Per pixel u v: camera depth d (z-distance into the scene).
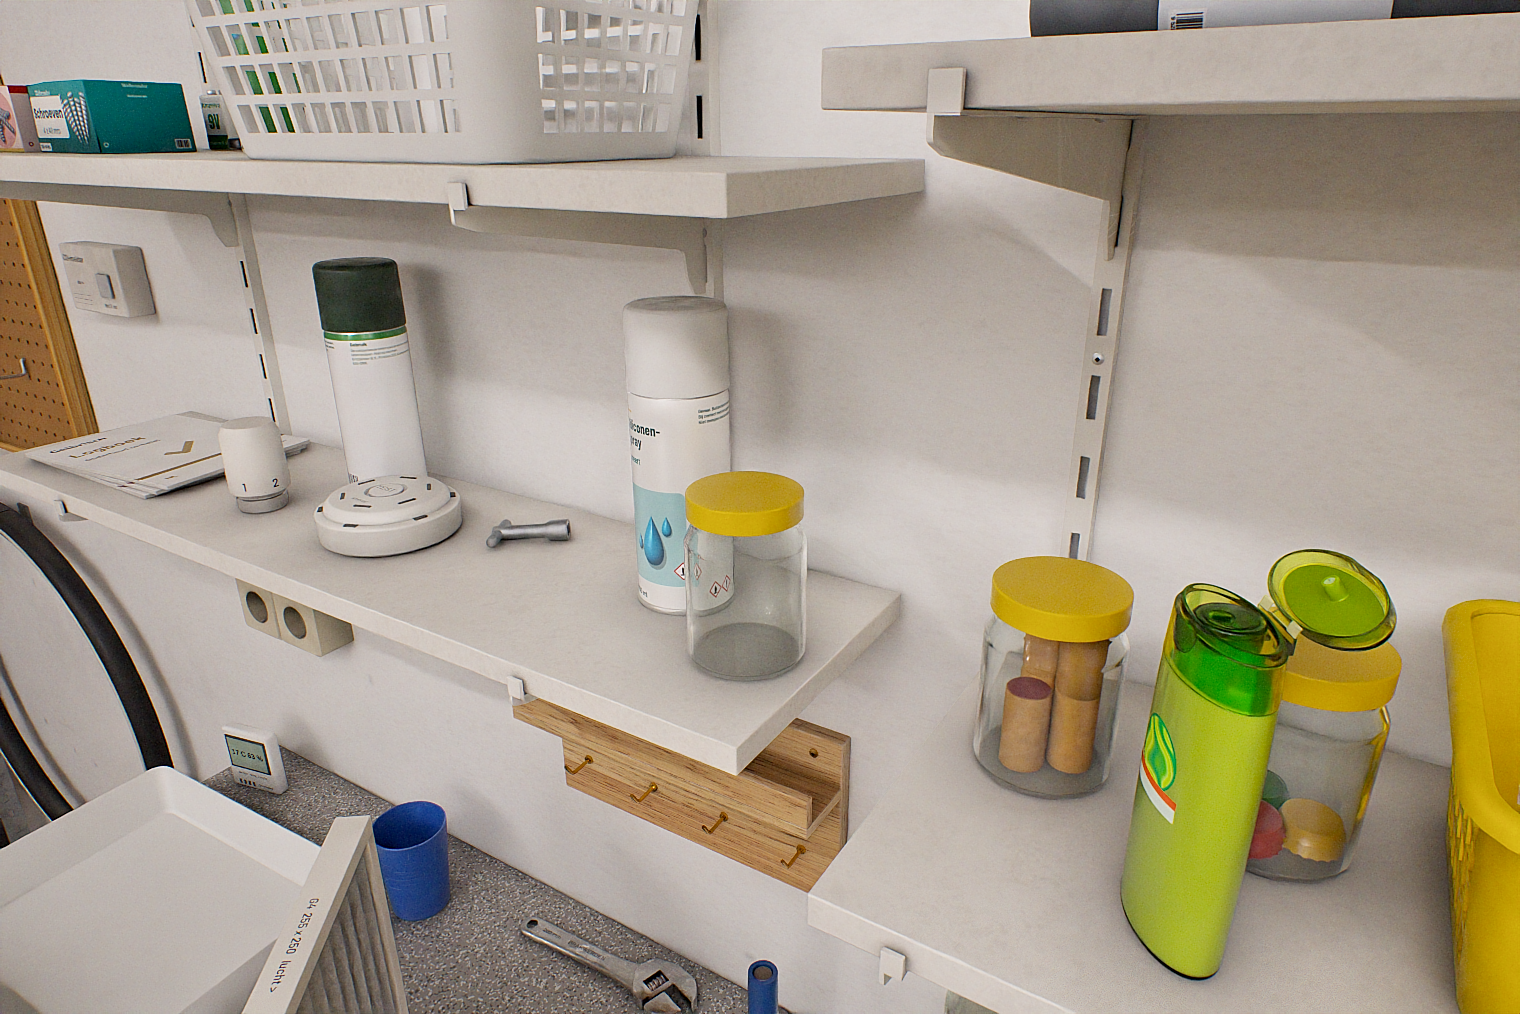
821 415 0.657
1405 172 0.445
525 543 0.732
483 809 1.050
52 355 1.194
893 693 0.700
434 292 0.824
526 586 0.663
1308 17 0.350
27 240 1.145
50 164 0.667
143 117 0.738
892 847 0.450
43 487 0.855
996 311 0.569
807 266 0.626
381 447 0.792
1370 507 0.497
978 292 0.571
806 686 0.549
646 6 0.512
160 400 1.140
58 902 0.997
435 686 1.022
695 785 0.744
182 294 1.039
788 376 0.661
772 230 0.631
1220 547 0.544
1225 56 0.242
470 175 0.460
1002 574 0.483
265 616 1.104
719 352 0.573
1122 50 0.253
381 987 0.787
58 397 1.232
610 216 0.563
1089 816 0.470
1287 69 0.236
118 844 1.078
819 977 0.844
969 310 0.577
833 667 0.577
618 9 0.495
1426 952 0.392
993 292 0.566
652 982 0.891
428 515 0.717
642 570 0.626
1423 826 0.462
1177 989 0.375
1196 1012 0.366
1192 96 0.248
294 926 0.650
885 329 0.610
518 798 1.006
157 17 0.906
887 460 0.640
